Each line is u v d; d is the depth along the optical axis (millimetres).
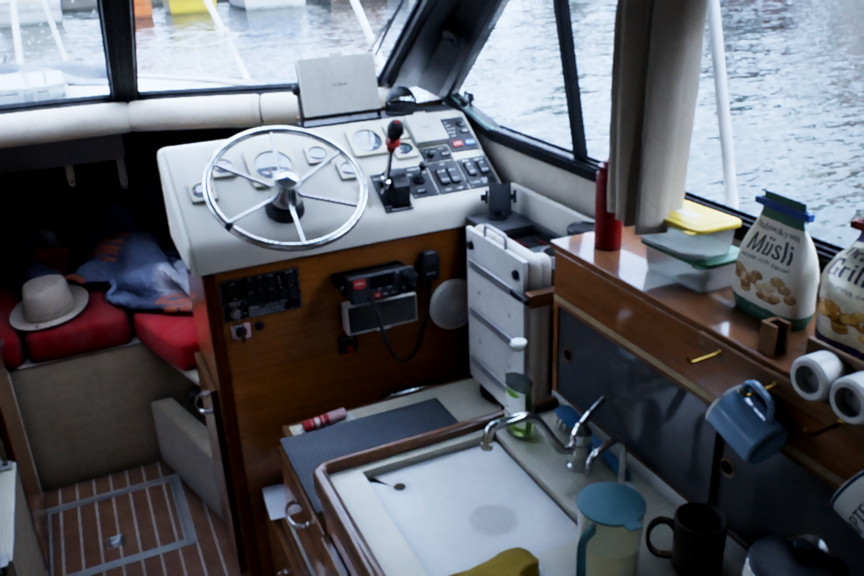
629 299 1478
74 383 2827
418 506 1530
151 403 2964
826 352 1085
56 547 2643
